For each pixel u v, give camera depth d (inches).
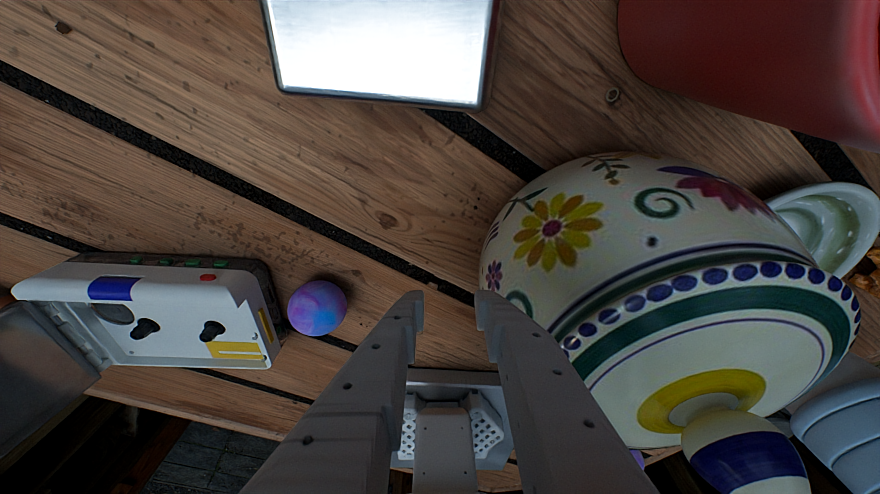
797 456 2.66
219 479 87.08
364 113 5.40
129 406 49.56
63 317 6.59
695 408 3.27
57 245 6.85
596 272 3.35
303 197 6.28
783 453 2.64
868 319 8.59
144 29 4.69
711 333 2.89
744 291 2.74
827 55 1.98
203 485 89.34
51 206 6.30
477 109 4.45
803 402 7.29
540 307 3.78
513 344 2.35
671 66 3.71
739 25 2.49
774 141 5.77
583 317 3.33
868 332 8.91
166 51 4.85
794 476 2.55
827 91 2.13
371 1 3.84
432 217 6.59
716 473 2.82
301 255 7.08
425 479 6.41
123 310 6.95
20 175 5.92
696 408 3.27
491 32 3.92
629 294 2.95
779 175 6.15
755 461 2.65
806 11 1.97
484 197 6.34
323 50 4.08
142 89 5.14
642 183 3.66
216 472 84.53
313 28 3.93
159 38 4.75
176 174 5.96
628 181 3.76
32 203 6.25
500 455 11.62
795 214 6.27
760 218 3.23
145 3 4.51
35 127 5.44
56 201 6.24
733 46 2.64
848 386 6.60
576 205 3.88
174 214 6.44
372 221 6.62
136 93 5.17
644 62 4.33
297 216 6.54
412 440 9.57
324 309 6.50
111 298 5.91
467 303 8.05
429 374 9.25
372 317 8.26
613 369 3.22
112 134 5.55
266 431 11.67
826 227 6.35
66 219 6.47
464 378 9.26
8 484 33.11
